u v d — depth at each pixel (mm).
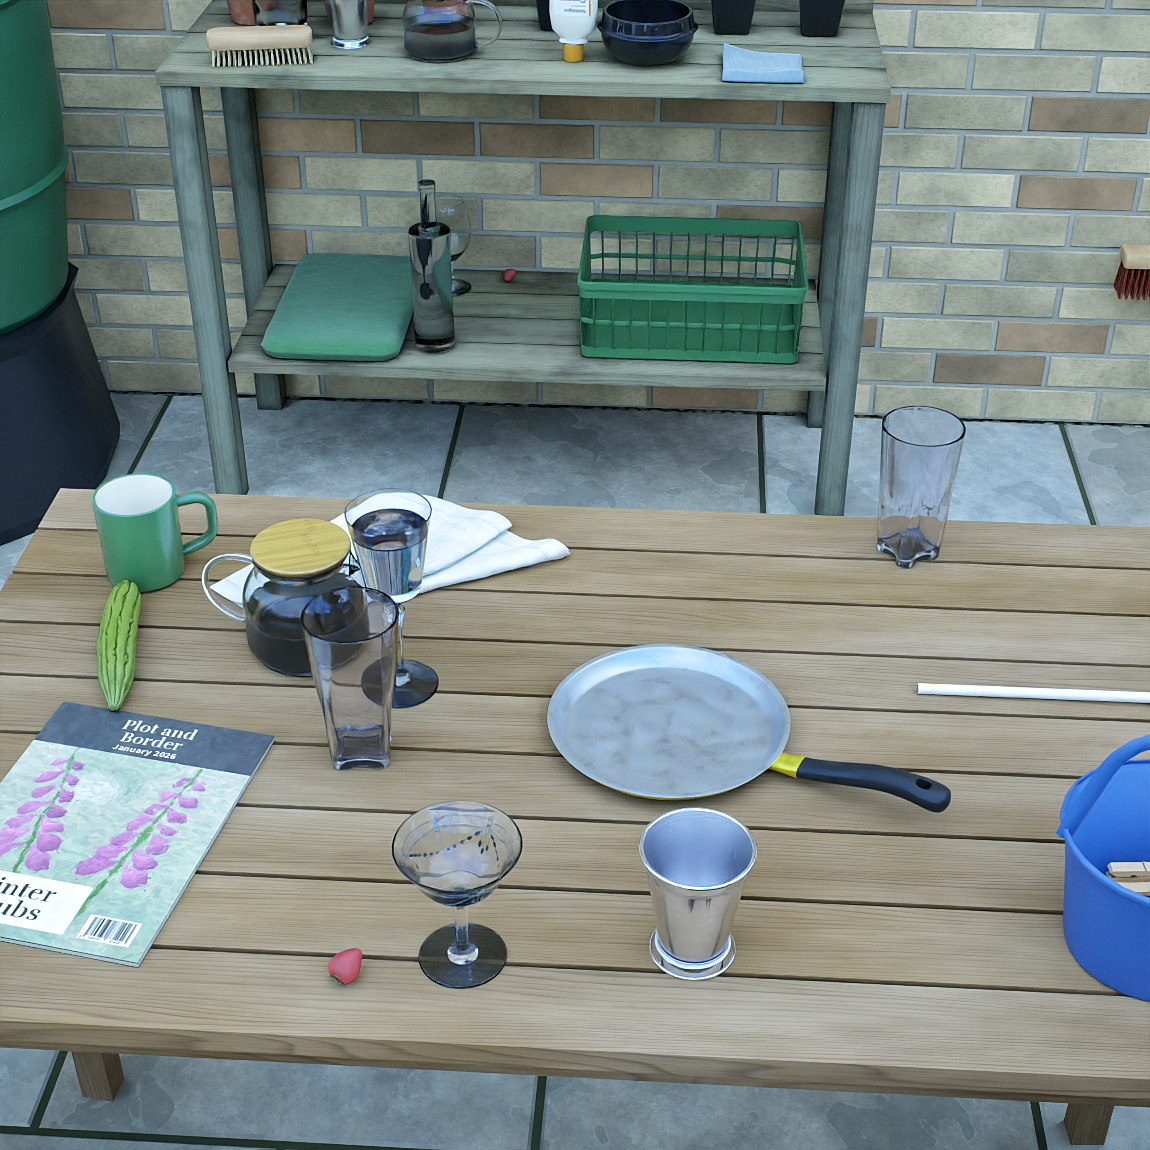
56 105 3010
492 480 3377
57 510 1922
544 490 3347
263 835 1498
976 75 3180
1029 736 1608
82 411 3281
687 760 1576
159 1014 1335
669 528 1895
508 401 3626
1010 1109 2161
